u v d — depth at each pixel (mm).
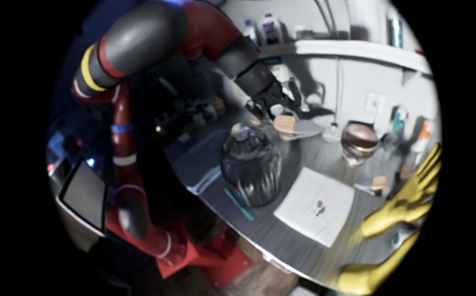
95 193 222
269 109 324
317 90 522
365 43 187
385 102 314
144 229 295
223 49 192
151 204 1483
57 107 1121
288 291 504
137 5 871
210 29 160
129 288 459
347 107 460
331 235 229
